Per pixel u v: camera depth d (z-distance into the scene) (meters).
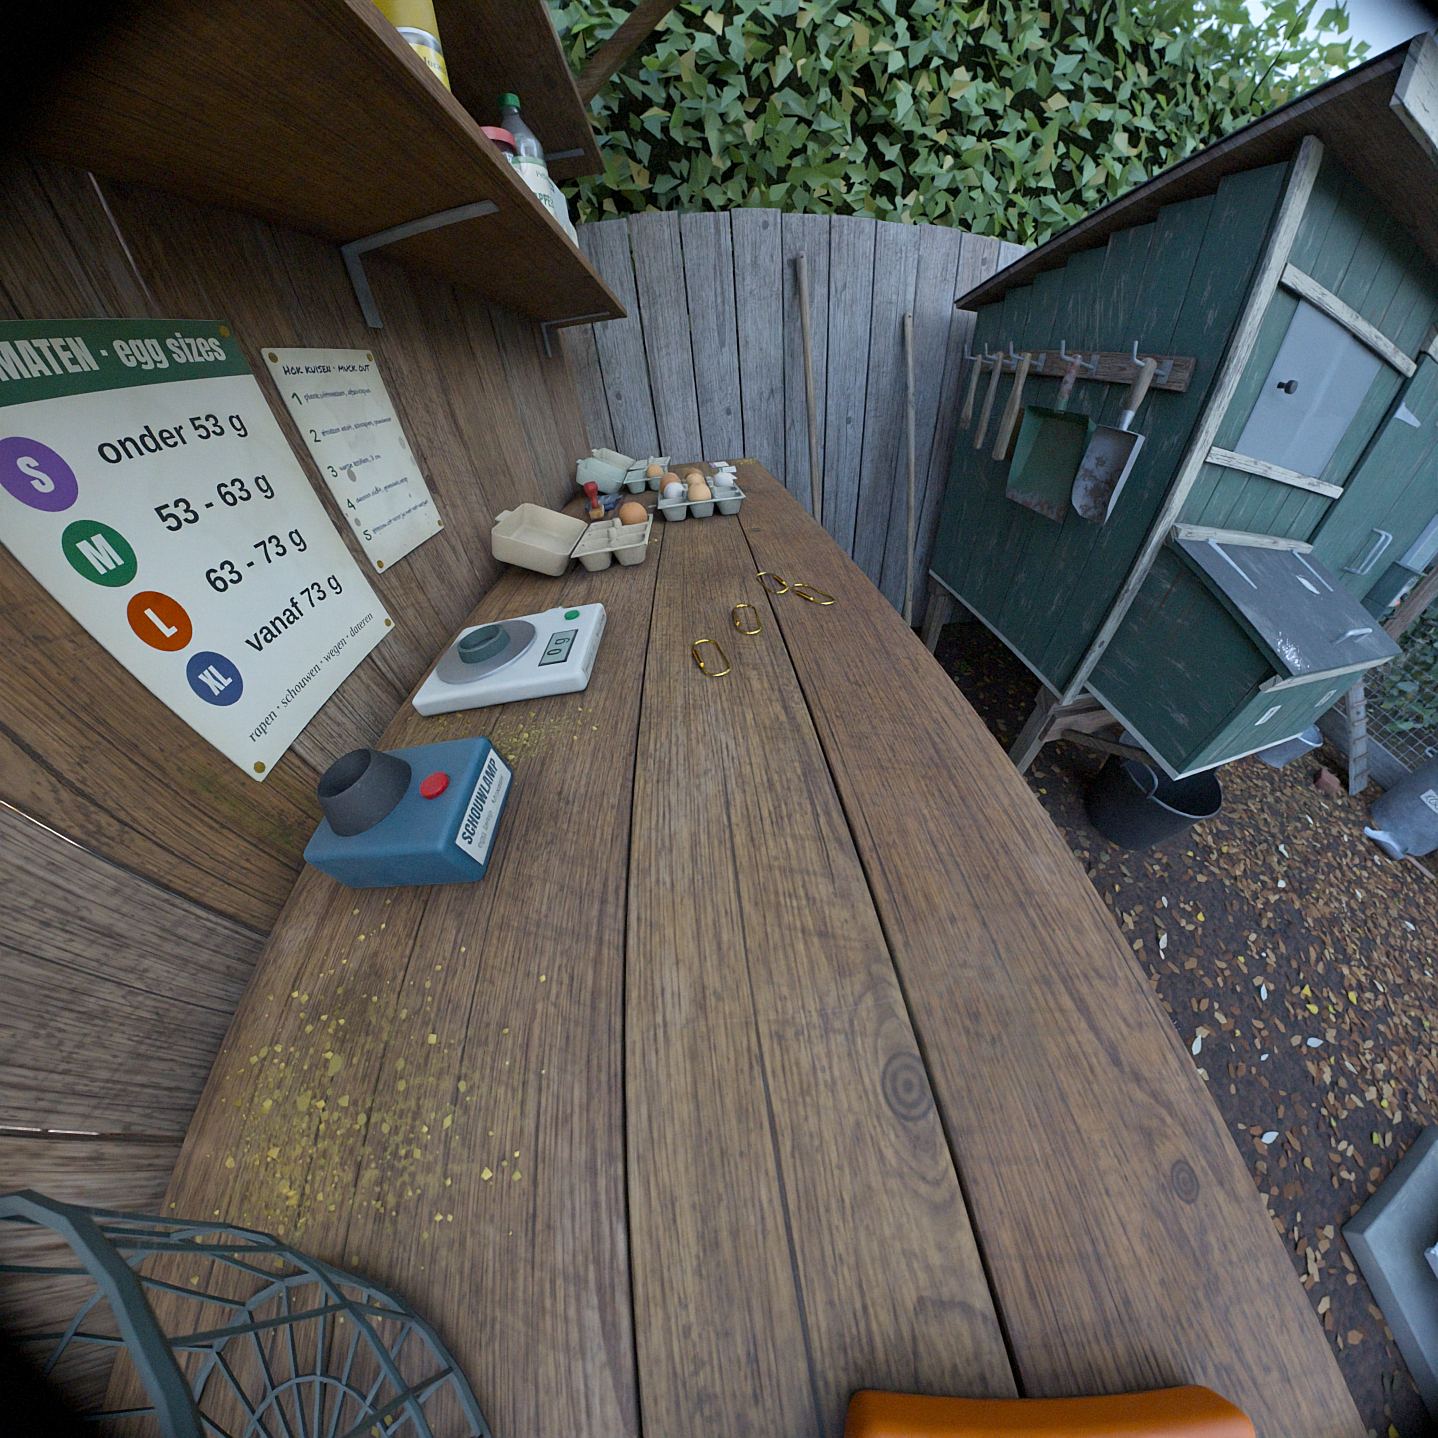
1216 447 0.497
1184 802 0.984
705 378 1.061
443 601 0.417
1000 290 0.776
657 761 0.264
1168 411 0.517
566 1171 0.111
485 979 0.164
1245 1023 0.640
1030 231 0.844
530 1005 0.157
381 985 0.156
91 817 0.091
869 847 0.213
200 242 0.100
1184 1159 0.092
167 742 0.131
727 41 0.509
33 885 0.064
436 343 0.367
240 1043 0.122
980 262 0.860
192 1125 0.089
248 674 0.183
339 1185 0.092
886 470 1.350
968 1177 0.105
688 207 0.840
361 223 0.184
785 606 0.409
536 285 0.460
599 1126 0.124
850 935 0.179
